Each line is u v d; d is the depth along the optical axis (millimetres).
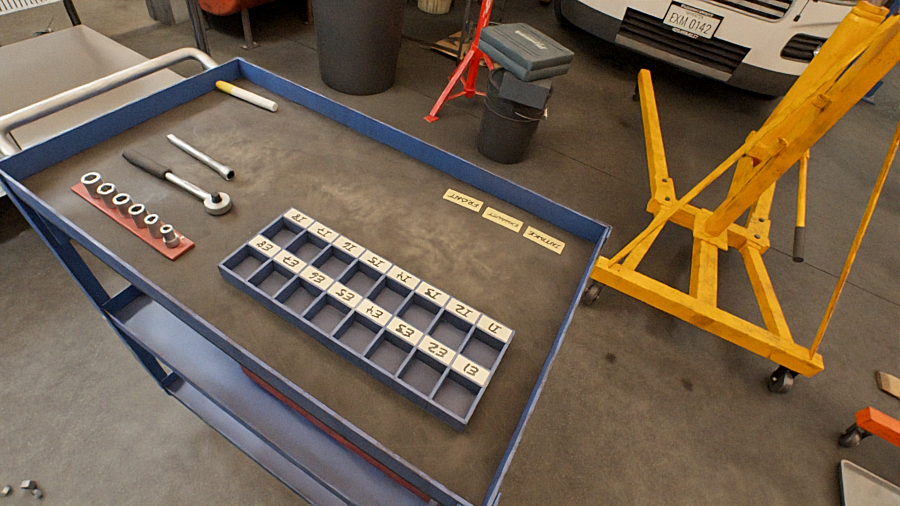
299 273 511
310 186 654
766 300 1536
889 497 1258
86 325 1288
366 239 597
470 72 2339
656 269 1803
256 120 750
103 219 556
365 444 395
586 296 1575
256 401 756
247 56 2553
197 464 1083
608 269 1510
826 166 2661
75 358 1215
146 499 1014
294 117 771
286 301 508
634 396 1389
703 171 2389
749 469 1270
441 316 509
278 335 481
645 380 1435
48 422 1091
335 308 510
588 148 2372
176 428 1133
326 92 2389
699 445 1303
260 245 531
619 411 1347
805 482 1263
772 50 2450
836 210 2327
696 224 1748
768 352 1401
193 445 1112
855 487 1267
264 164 674
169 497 1024
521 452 1222
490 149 2121
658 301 1483
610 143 2443
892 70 4397
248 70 817
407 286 520
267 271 522
